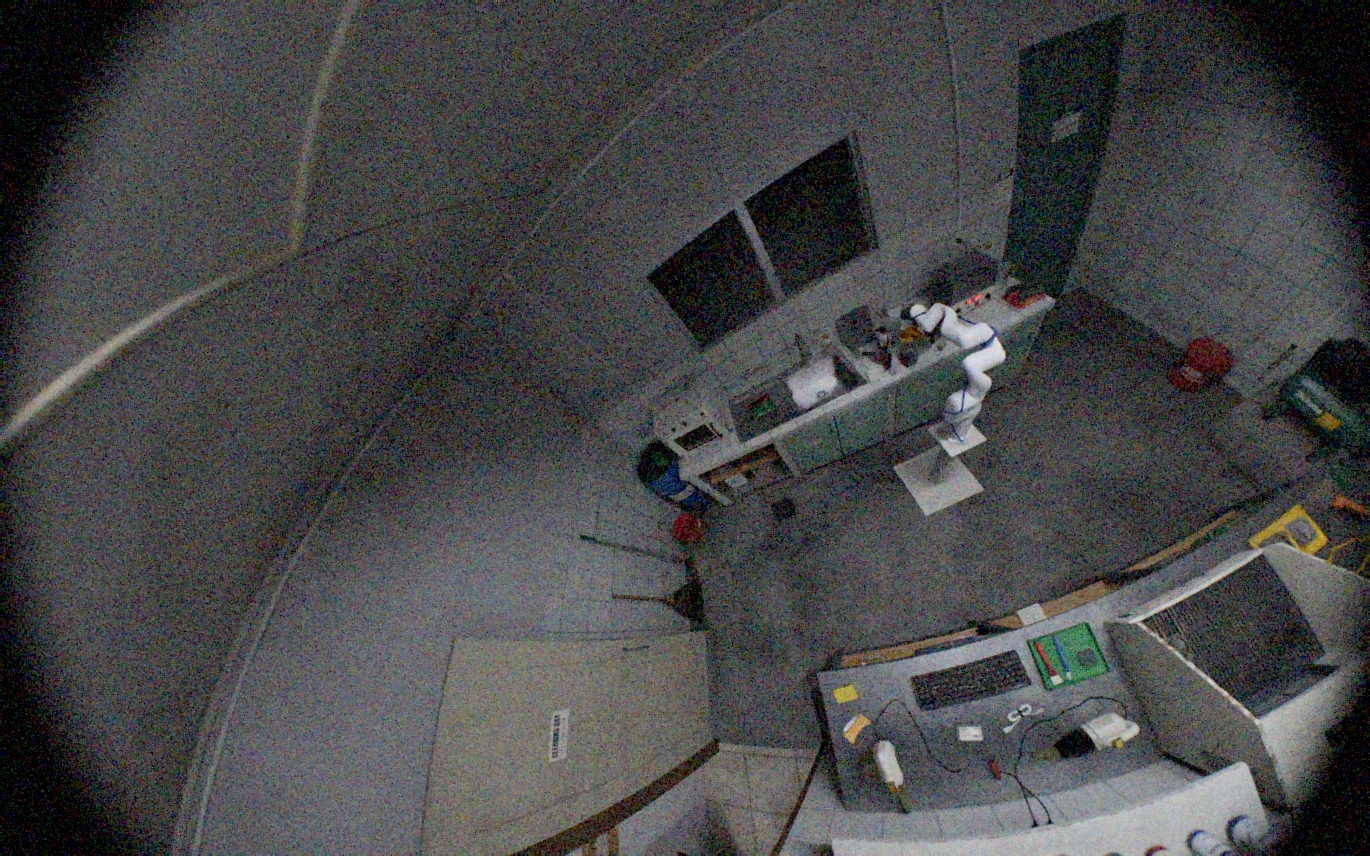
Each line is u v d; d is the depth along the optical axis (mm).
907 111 735
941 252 1263
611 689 1136
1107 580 665
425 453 1091
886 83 662
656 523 2498
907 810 499
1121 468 842
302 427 419
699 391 1788
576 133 681
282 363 270
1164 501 621
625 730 1069
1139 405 832
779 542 2143
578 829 672
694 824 1164
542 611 1265
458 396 1350
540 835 555
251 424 248
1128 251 780
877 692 813
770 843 995
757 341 1807
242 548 302
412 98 177
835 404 1568
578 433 2124
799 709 1422
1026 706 486
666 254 1317
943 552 1394
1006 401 1476
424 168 303
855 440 1876
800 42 587
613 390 2076
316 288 263
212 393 153
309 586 540
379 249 354
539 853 525
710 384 2104
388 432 967
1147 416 784
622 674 1230
